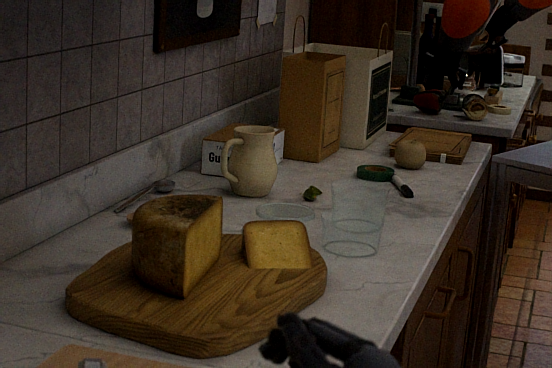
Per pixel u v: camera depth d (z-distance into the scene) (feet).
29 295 4.292
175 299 4.103
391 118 9.564
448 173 7.190
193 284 4.227
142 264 4.162
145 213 4.196
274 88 8.729
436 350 6.338
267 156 6.119
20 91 4.714
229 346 3.813
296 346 2.417
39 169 4.996
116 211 5.636
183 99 6.738
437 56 9.312
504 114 10.024
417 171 7.187
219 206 4.545
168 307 4.009
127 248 4.718
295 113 7.208
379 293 4.614
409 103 10.157
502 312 12.736
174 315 3.929
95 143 5.564
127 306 3.988
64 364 3.498
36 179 4.980
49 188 5.031
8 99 4.620
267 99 8.425
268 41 8.381
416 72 10.298
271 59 8.532
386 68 8.264
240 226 5.543
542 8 10.384
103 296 4.078
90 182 5.470
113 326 3.926
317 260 4.727
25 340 3.818
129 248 4.720
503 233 7.768
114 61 5.648
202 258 4.330
